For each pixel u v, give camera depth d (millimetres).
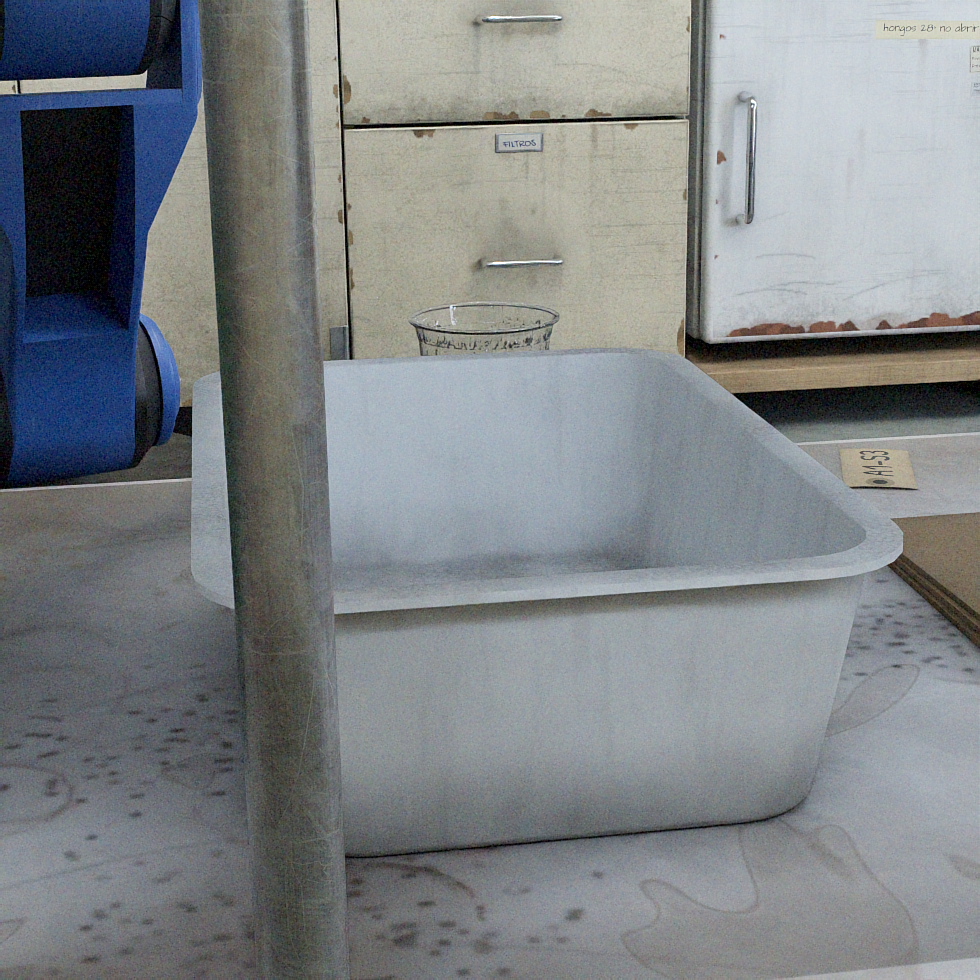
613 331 2237
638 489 1005
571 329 2227
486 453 1006
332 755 513
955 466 1197
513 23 2073
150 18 1232
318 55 2079
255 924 532
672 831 698
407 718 653
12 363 1328
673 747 678
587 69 2136
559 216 2182
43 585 991
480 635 643
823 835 693
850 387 2611
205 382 949
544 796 677
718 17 2228
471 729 659
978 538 1010
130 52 1247
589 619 648
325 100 2095
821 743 708
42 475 1407
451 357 1001
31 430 1365
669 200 2199
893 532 682
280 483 480
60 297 1371
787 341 2506
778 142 2287
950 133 2321
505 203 2167
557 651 651
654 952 613
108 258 1372
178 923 635
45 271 1353
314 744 506
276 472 480
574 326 2226
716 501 873
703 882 659
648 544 990
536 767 671
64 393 1364
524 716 661
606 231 2198
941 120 2314
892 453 1225
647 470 998
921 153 2323
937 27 2277
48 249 1340
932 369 2369
